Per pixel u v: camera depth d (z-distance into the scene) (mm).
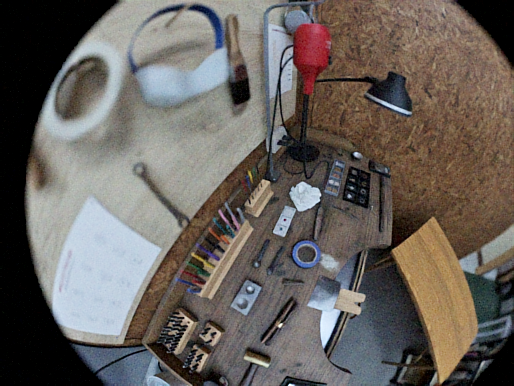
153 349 161
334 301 360
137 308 182
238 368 224
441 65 227
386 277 1172
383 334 823
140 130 142
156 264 237
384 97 223
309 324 323
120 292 133
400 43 270
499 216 372
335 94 617
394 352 668
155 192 189
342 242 478
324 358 253
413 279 505
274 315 339
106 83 50
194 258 368
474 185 471
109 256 122
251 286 370
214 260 380
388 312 954
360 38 341
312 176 657
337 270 421
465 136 367
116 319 101
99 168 94
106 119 79
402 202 914
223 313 330
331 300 362
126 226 158
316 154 722
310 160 705
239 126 373
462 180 523
